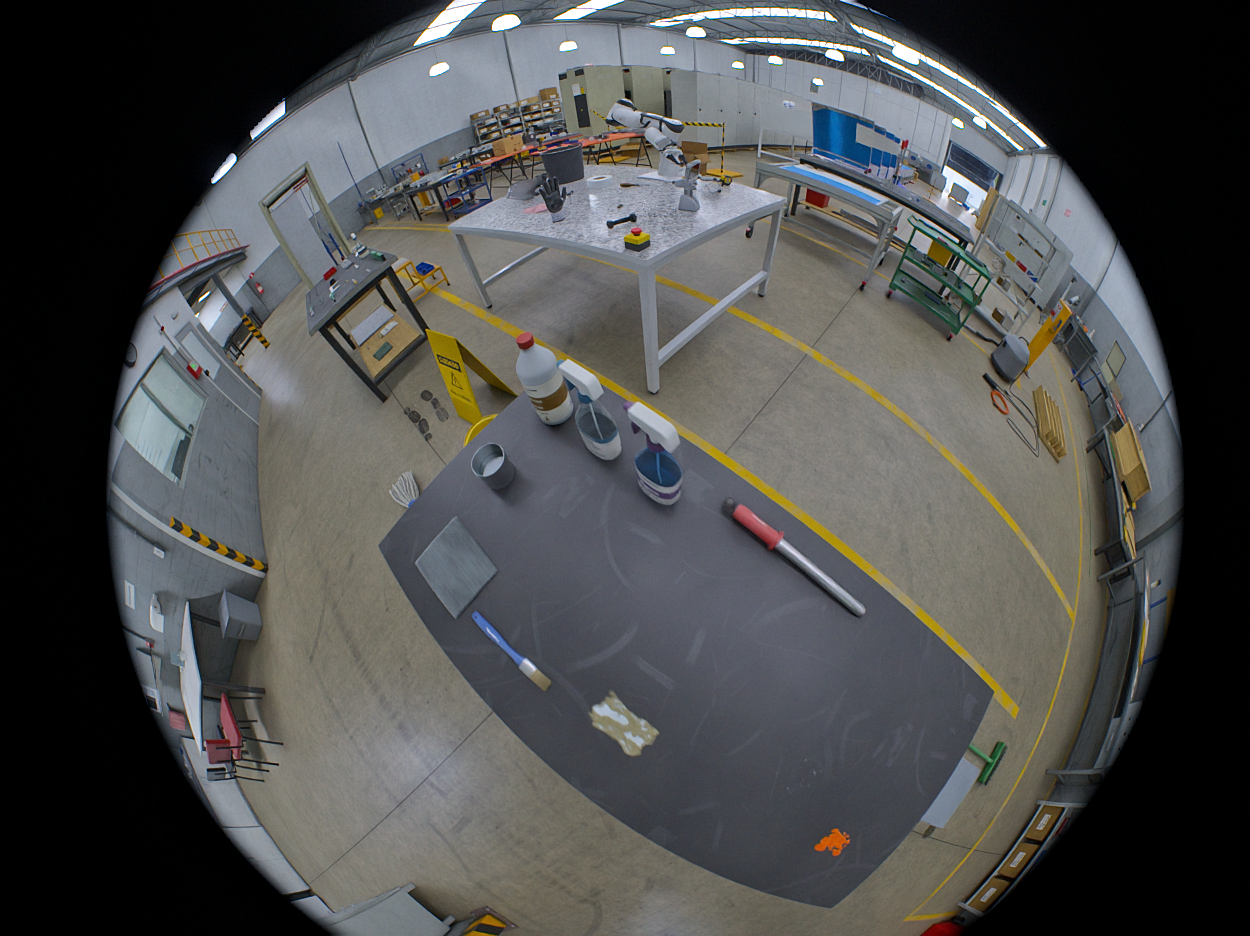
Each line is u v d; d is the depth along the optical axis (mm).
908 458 1504
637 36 4100
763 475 1511
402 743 1063
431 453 1679
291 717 1009
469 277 2476
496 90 4582
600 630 591
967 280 2532
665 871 818
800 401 1667
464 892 666
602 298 2100
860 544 1351
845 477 1483
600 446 667
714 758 483
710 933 573
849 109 7301
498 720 1143
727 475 696
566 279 2251
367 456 1724
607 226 1119
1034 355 1594
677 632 582
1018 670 924
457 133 5449
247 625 1097
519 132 6289
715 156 4325
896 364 1780
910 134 6148
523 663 560
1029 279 1173
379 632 1292
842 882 289
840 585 591
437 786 983
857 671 520
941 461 1485
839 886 284
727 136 4193
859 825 367
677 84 2772
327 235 4906
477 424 1410
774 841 387
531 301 2162
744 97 3295
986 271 1276
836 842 357
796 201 2599
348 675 1187
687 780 468
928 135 5227
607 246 1045
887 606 562
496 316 2129
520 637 589
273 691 1061
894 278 1918
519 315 2101
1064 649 829
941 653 501
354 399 1974
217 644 889
